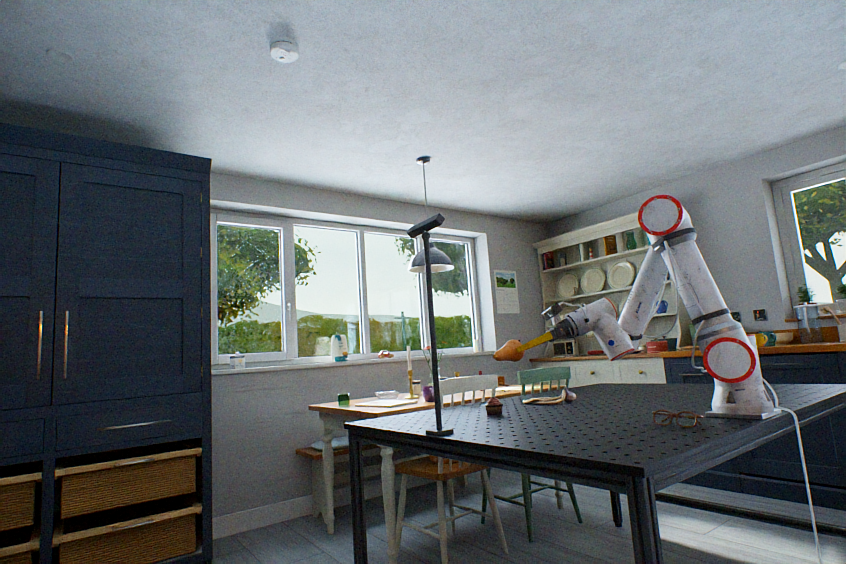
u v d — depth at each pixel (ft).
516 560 7.585
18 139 7.046
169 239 8.078
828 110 9.616
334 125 8.839
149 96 7.510
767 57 7.609
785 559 7.005
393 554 7.478
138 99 7.571
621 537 8.196
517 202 14.251
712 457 3.565
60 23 5.845
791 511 8.841
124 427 7.293
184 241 8.181
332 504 9.393
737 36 7.018
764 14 6.573
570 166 11.672
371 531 9.299
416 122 8.940
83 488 6.966
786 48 7.401
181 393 7.875
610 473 3.098
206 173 8.564
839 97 9.102
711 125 9.933
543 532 8.655
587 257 15.428
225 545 9.092
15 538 7.639
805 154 10.937
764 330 11.502
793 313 11.522
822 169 11.153
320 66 7.048
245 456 10.065
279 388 10.688
